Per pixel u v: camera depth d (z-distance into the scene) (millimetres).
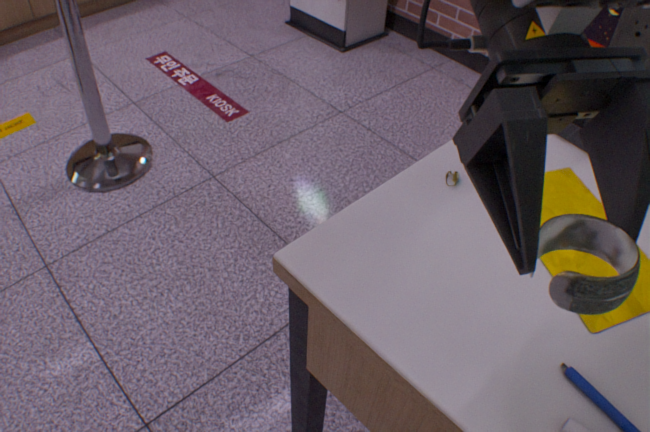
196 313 1304
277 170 1726
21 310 1266
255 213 1576
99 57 2262
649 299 470
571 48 254
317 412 743
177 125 1888
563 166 621
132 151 1707
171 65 2214
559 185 591
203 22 2554
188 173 1695
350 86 2142
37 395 1101
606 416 383
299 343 591
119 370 1170
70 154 1742
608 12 1695
